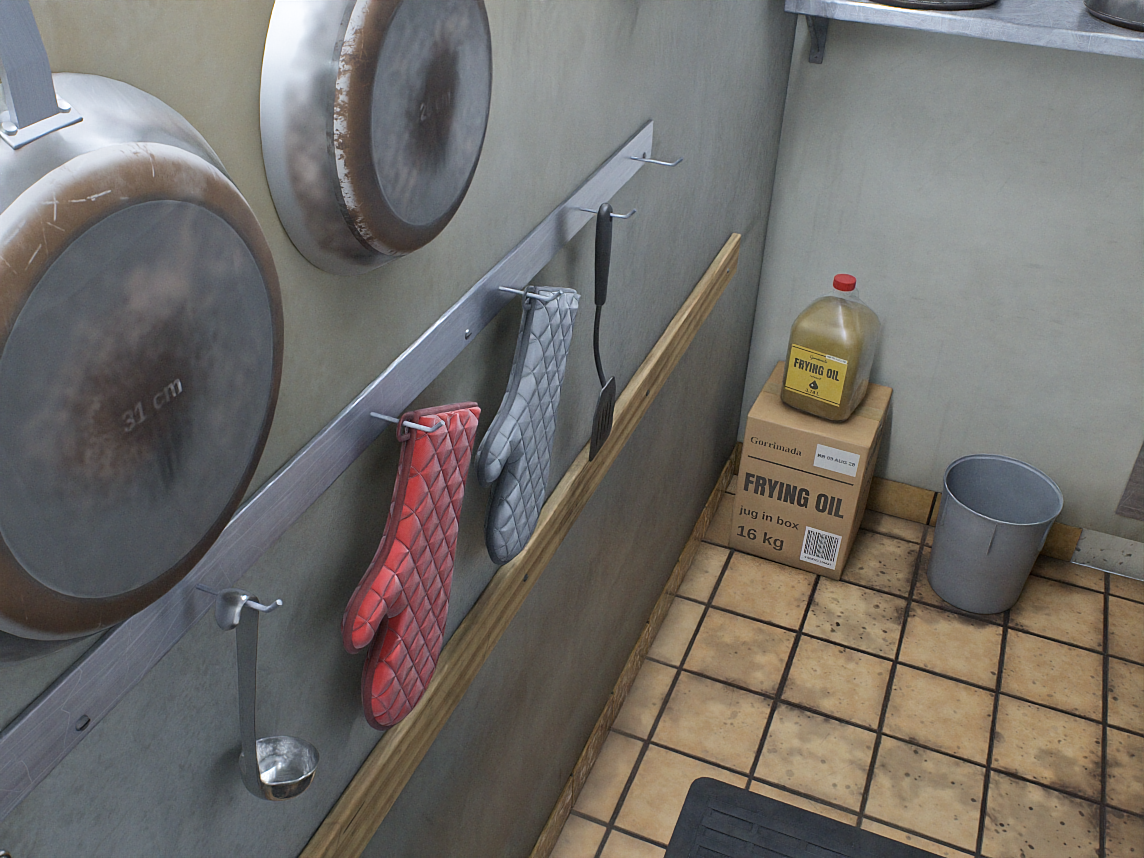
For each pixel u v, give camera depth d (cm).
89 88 52.8
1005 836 193.7
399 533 91.0
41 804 64.0
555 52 107.7
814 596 242.3
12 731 59.6
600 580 176.8
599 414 135.6
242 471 65.6
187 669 74.6
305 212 71.4
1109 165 207.2
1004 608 239.2
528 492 116.6
